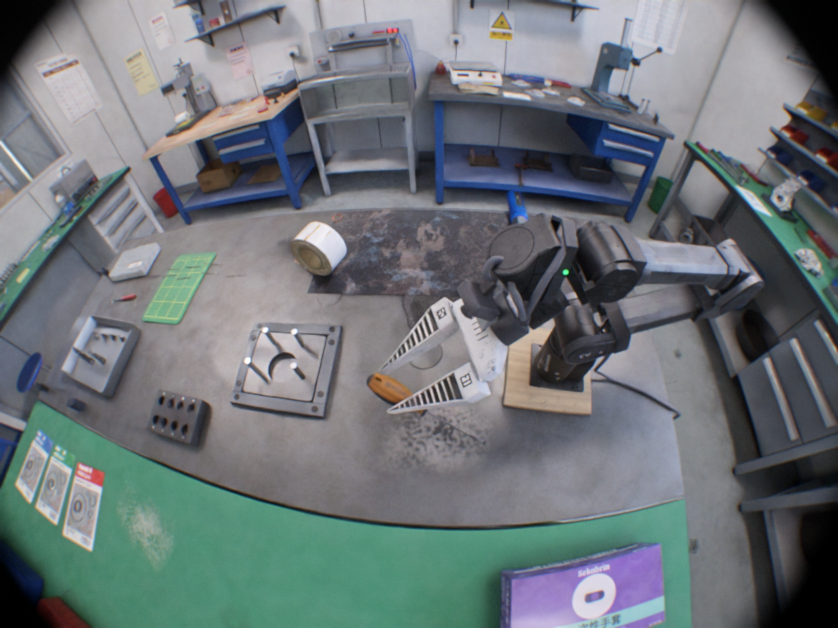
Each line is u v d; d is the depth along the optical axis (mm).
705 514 841
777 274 1083
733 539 726
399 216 760
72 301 1613
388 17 1465
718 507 838
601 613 230
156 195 2314
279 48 1619
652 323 352
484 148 2228
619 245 262
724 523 785
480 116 2093
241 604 299
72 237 1454
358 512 399
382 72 1472
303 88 1525
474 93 1412
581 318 376
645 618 209
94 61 1233
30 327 1209
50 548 279
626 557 268
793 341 662
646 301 357
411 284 632
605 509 363
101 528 332
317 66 1674
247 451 453
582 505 374
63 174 1233
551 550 342
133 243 861
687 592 246
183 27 1305
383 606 313
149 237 862
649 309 350
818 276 585
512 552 349
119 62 1375
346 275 657
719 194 1542
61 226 1185
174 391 518
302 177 2164
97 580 269
